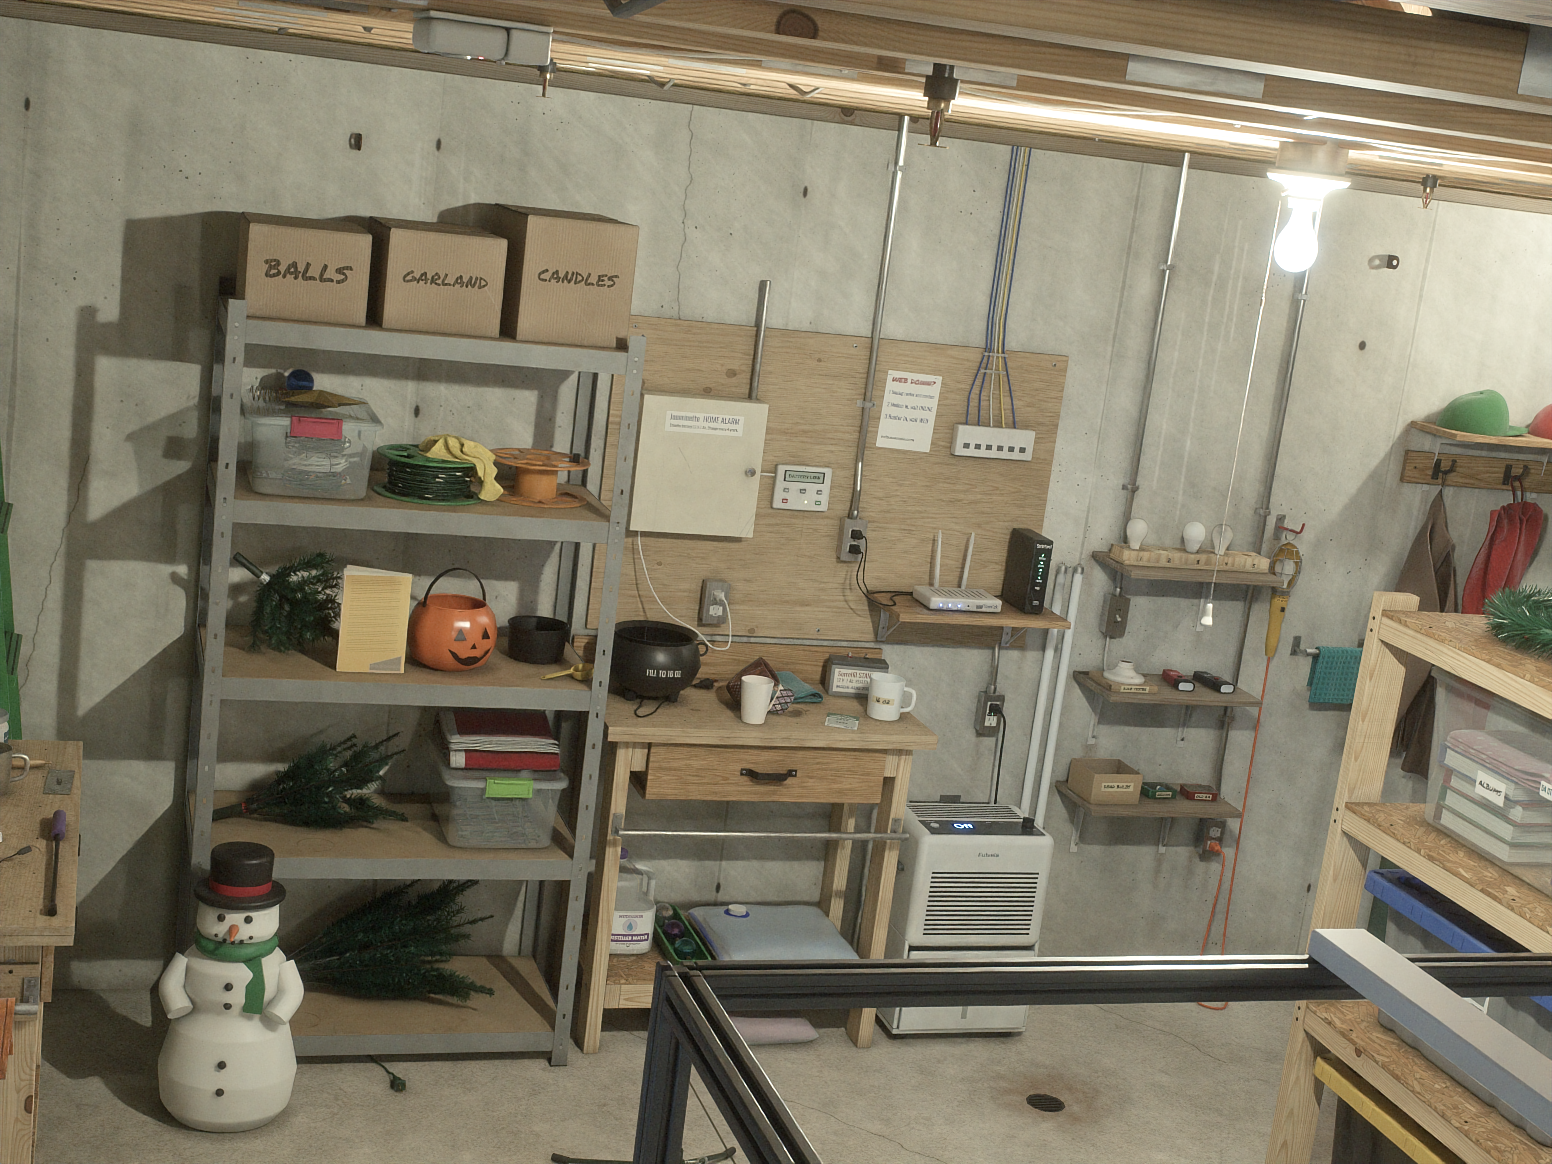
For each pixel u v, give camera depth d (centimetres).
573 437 514.9
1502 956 122.6
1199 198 549.2
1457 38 114.9
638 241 507.8
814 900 566.3
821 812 560.4
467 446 477.4
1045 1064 538.4
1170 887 599.4
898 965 110.2
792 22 153.2
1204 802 576.1
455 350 453.9
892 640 552.2
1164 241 549.3
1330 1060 448.2
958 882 531.3
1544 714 379.8
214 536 448.2
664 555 527.5
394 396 499.4
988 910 535.9
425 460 472.1
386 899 506.7
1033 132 542.8
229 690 457.4
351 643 471.1
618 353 464.8
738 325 518.7
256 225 441.1
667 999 105.1
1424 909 418.1
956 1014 540.8
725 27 152.0
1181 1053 555.7
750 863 557.8
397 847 485.4
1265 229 557.2
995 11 106.7
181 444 487.5
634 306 511.4
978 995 110.7
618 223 465.1
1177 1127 512.1
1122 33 109.1
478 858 484.9
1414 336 578.8
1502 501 600.8
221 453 444.3
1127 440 560.3
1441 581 590.6
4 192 462.9
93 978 512.4
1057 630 564.0
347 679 466.6
